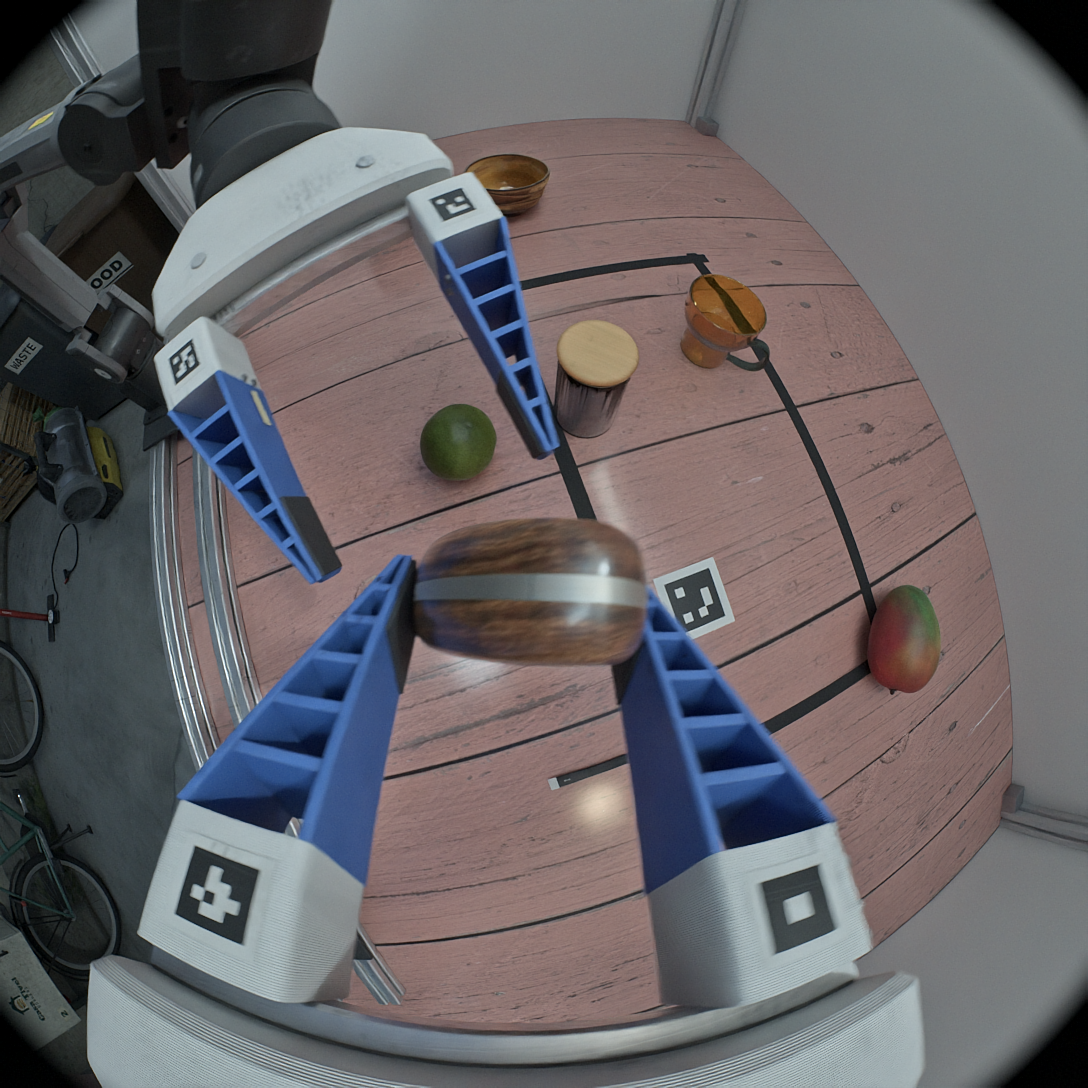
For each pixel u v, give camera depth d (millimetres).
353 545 402
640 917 333
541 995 308
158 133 63
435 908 333
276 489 102
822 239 513
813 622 393
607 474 418
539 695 379
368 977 284
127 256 666
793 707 376
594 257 475
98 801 935
